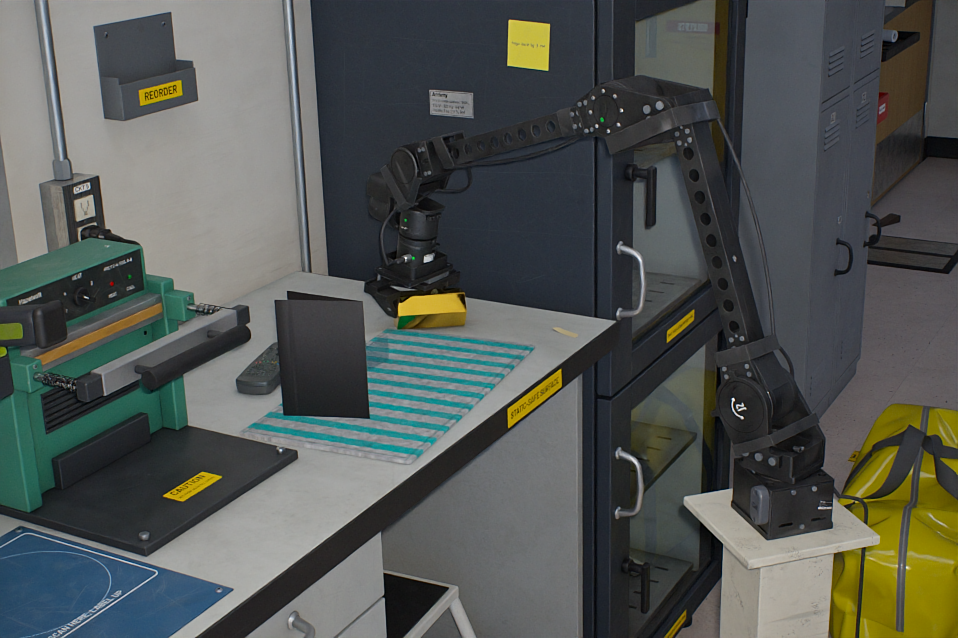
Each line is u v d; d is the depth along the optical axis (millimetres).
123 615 1363
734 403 1681
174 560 1467
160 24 2047
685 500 1781
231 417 1819
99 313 1632
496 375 1920
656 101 1647
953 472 2793
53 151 1904
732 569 1762
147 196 2079
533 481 2250
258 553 1477
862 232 4045
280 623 1497
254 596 1397
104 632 1335
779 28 3458
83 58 1928
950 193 6237
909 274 5168
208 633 1339
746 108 3562
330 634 1588
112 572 1443
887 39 5331
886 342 4515
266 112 2298
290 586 1450
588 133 1747
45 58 1848
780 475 1670
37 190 1889
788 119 3517
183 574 1435
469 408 1817
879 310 4805
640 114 1668
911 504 2845
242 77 2232
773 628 1720
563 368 1972
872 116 3953
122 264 1654
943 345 4476
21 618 1363
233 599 1390
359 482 1630
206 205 2200
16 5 1813
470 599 2392
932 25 6570
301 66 2364
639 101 1664
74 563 1462
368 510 1565
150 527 1513
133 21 1998
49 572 1446
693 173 1690
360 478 1640
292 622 1508
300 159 2365
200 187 2181
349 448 1708
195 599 1388
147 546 1474
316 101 2415
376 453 1692
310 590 1539
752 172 3607
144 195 2073
